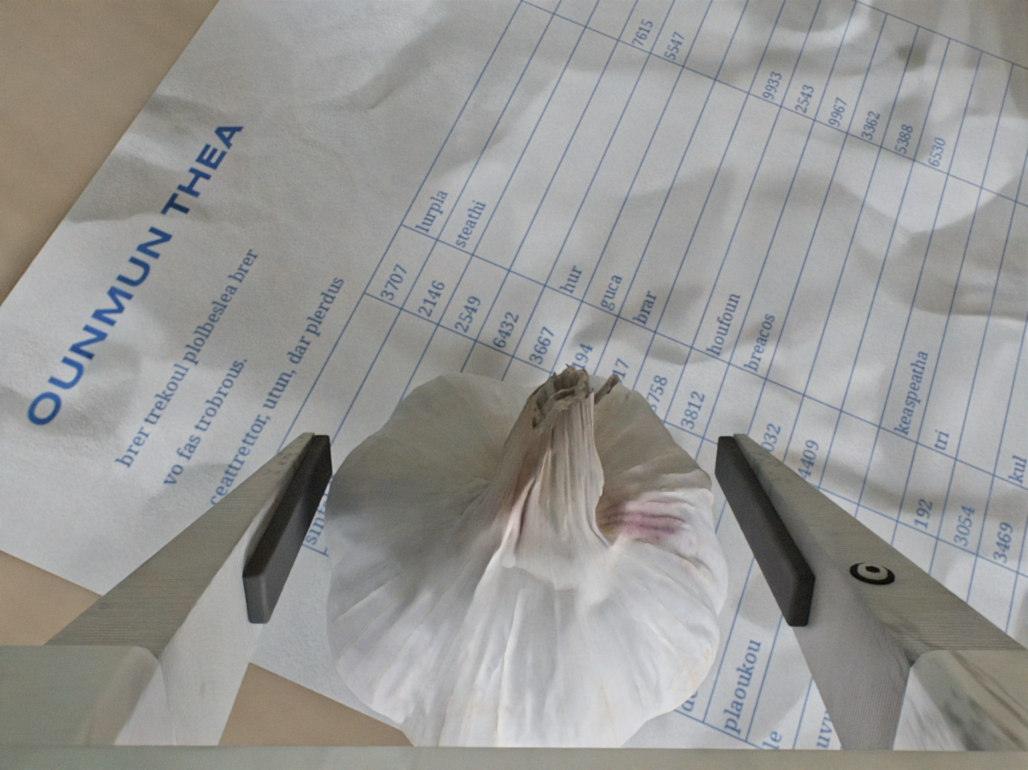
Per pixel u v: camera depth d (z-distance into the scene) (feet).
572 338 0.458
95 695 0.176
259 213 0.465
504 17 0.526
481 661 0.280
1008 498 0.452
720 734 0.398
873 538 0.259
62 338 0.431
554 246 0.476
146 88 0.486
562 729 0.290
